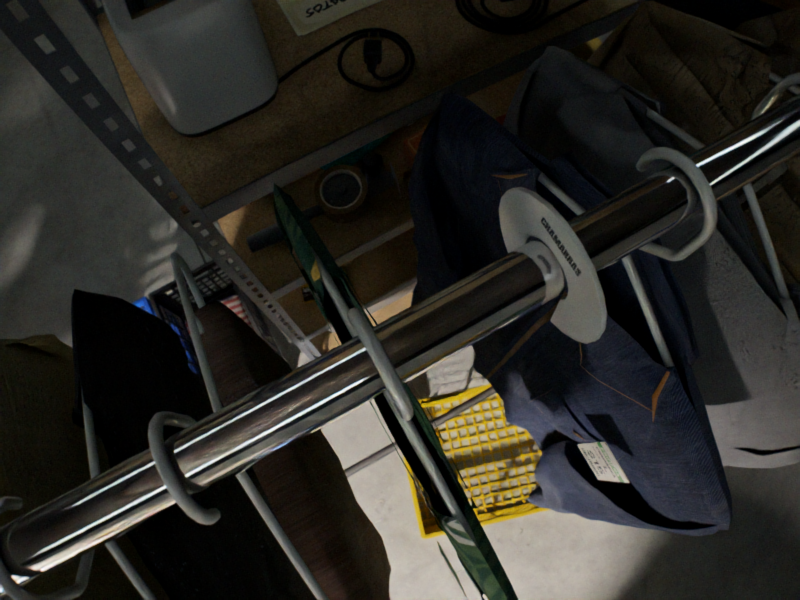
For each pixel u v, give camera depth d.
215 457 0.246
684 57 0.527
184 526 0.425
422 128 1.159
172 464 0.244
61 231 2.049
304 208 1.111
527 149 0.451
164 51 0.571
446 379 1.868
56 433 0.488
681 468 0.425
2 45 2.337
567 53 0.525
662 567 1.679
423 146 0.629
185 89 0.631
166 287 1.702
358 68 0.754
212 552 0.448
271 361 0.615
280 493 0.433
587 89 0.504
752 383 0.446
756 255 0.406
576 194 0.426
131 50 0.565
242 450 0.248
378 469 1.788
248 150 0.720
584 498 0.723
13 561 0.232
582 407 0.606
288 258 1.082
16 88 2.258
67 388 0.553
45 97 2.236
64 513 0.238
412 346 0.259
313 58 0.756
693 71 0.524
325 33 0.773
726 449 0.587
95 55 2.292
